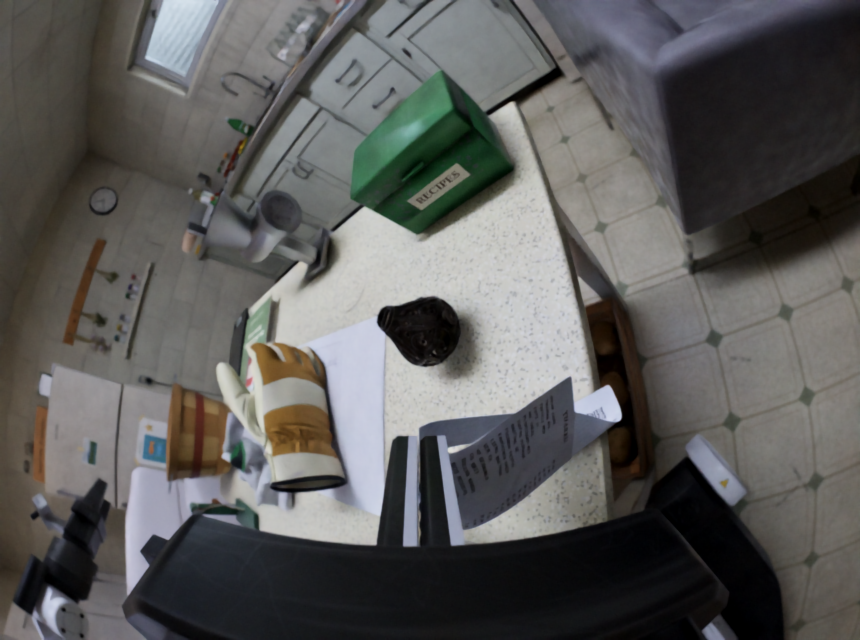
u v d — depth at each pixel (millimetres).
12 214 745
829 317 411
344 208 2023
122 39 949
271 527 463
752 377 546
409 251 388
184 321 2097
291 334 579
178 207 2257
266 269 2670
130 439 1084
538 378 231
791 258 521
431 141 267
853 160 353
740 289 622
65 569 116
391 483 75
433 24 994
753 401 527
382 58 1116
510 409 239
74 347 1311
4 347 803
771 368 513
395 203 332
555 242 254
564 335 227
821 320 429
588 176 1053
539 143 1255
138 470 741
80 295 1421
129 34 948
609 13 292
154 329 1878
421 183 312
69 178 1407
